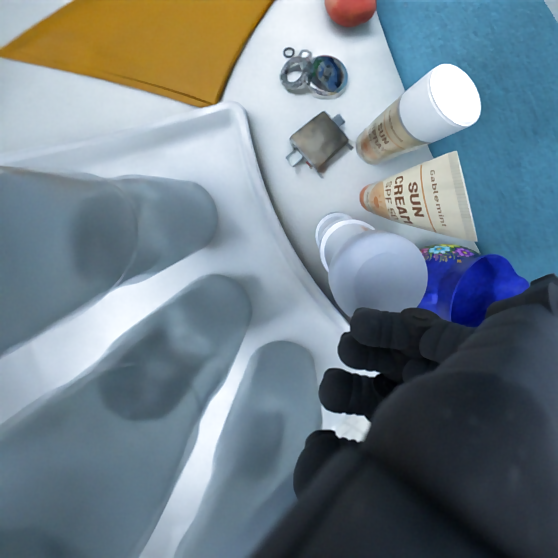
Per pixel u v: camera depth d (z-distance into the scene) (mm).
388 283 68
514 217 242
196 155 75
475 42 219
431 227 124
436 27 249
